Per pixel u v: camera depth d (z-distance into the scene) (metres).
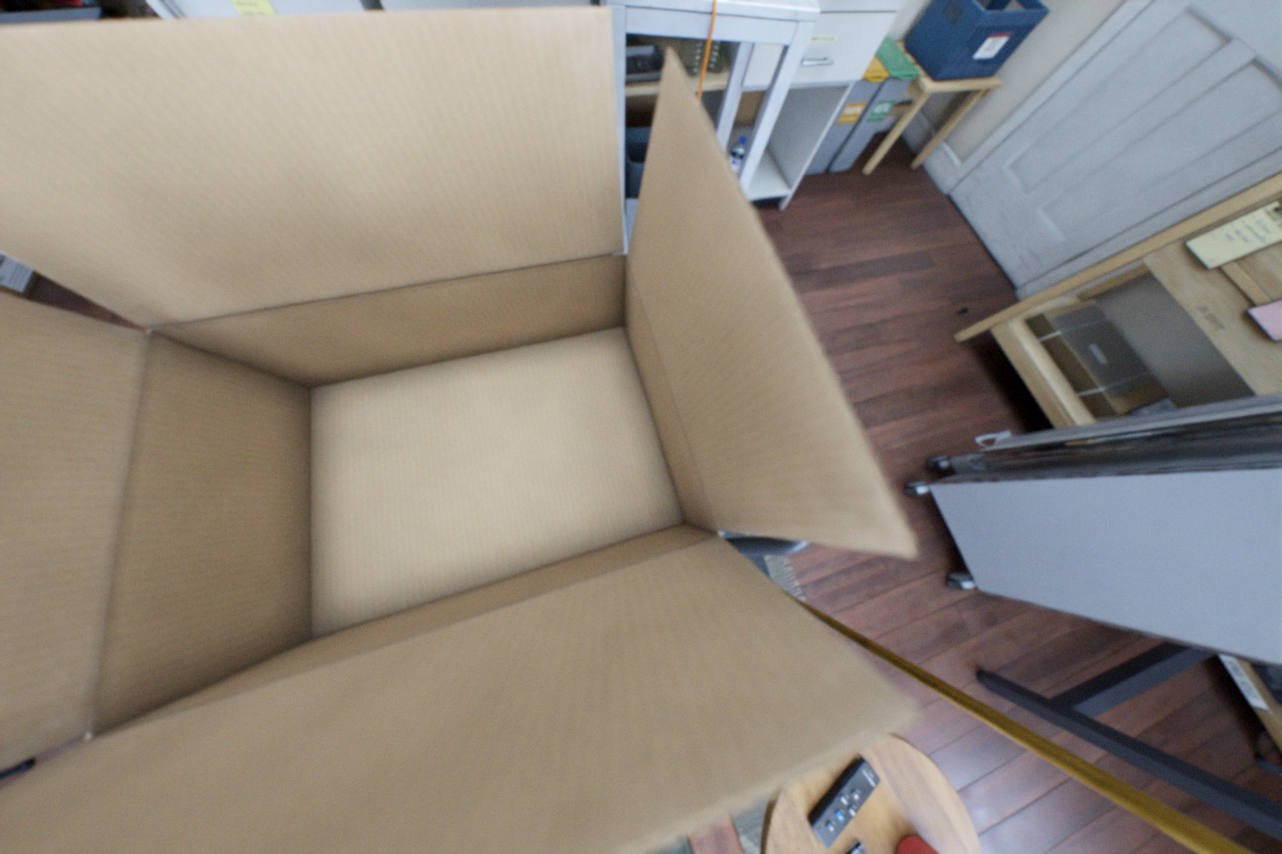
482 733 0.121
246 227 0.226
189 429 0.272
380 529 0.363
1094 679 0.933
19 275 1.122
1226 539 0.601
